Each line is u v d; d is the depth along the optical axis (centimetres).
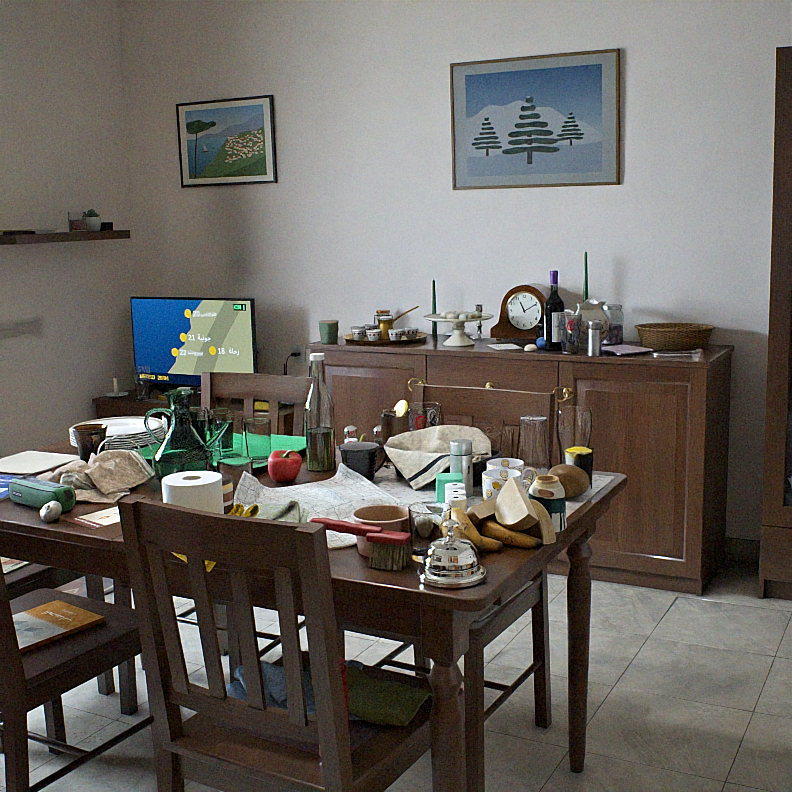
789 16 367.4
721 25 378.8
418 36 435.8
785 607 359.0
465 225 440.1
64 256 487.0
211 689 177.1
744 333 393.5
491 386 394.1
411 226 452.1
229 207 495.5
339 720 165.7
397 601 184.0
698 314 400.5
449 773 183.5
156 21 497.9
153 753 271.1
